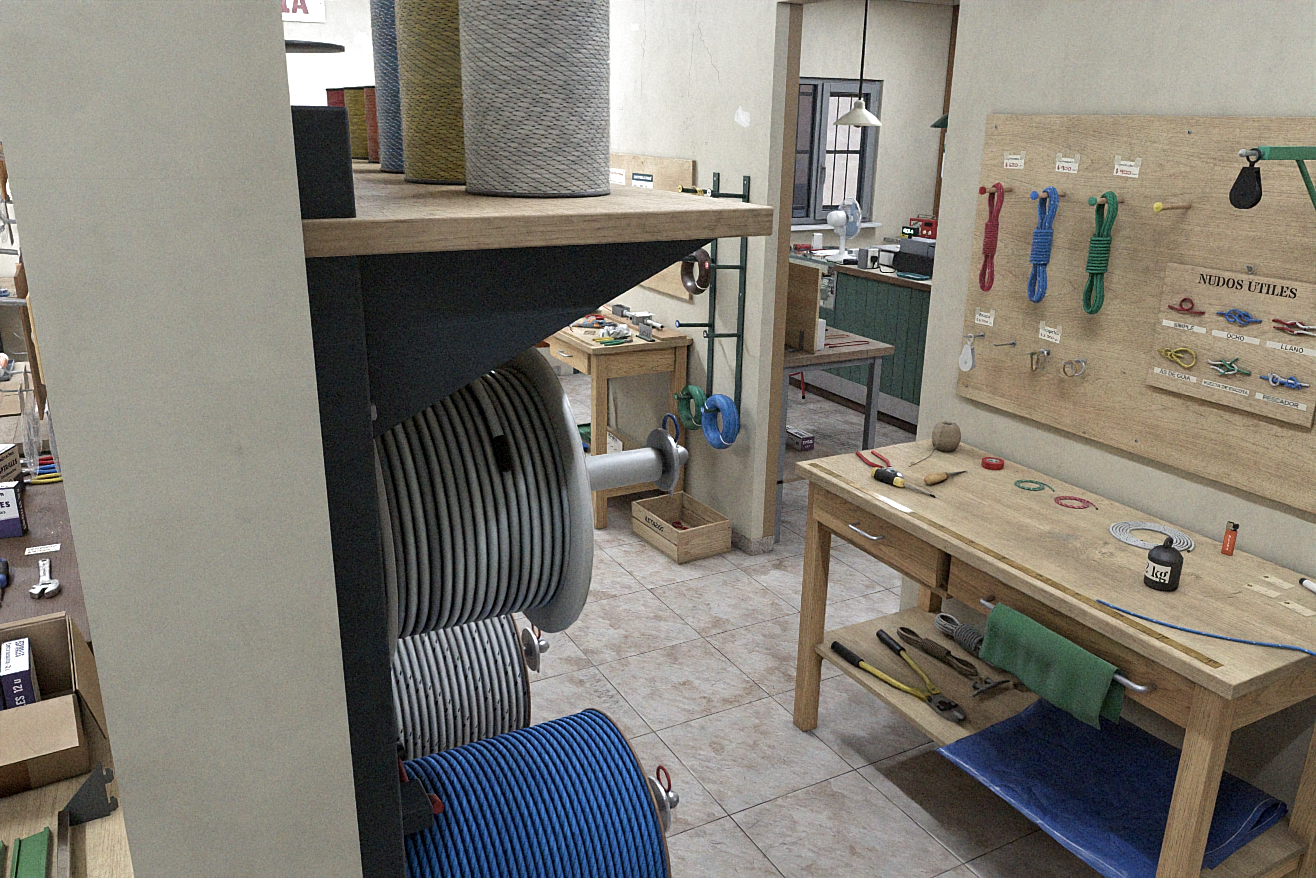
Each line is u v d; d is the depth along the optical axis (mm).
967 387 3016
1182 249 2350
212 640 532
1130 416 2534
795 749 2981
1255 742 2375
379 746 667
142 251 466
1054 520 2472
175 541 509
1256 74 2167
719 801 2749
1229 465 2320
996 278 2860
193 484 506
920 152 8207
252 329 498
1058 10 2582
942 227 3045
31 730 1482
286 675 558
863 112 6349
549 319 659
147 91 449
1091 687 2015
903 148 8111
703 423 4258
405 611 755
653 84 4486
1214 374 2308
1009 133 2750
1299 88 2093
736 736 3039
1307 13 2060
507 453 759
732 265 4006
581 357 4388
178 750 540
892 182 8154
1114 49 2457
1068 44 2570
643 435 5053
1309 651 1864
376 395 617
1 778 1527
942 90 8137
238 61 463
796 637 3625
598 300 672
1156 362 2434
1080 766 2425
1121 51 2441
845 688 3306
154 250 468
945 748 2492
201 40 453
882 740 3033
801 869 2505
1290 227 2129
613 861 914
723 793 2782
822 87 7625
